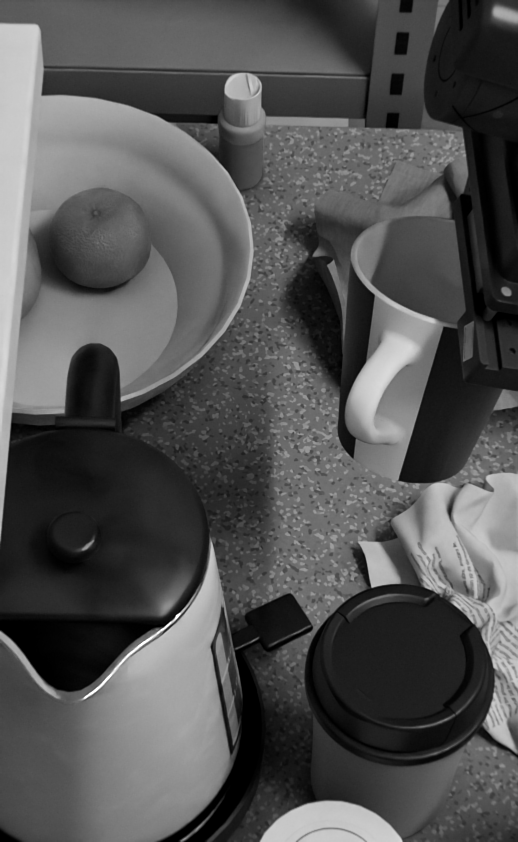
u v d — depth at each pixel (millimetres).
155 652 917
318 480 1206
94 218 1245
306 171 1339
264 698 1126
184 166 1273
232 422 1227
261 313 1273
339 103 1385
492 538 1176
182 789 1018
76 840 1022
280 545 1181
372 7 1399
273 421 1229
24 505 929
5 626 1112
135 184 1294
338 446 1220
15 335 605
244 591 1163
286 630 1104
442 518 1148
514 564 1177
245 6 1396
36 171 1299
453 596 1132
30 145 637
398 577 1165
